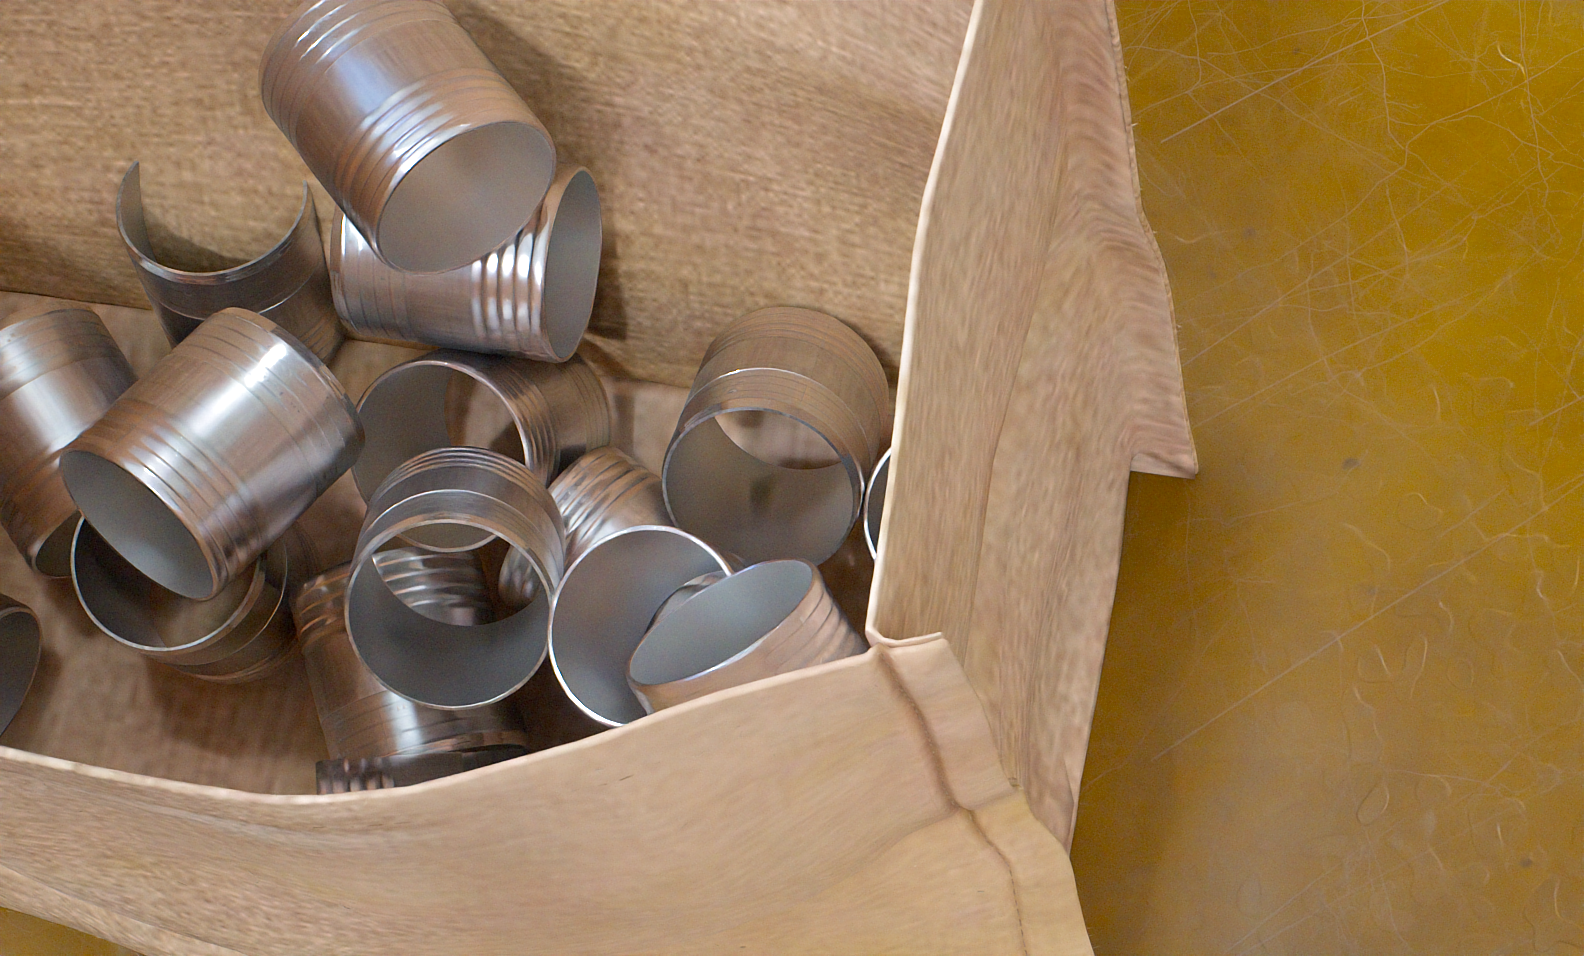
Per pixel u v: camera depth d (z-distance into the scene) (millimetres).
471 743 1089
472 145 1056
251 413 1037
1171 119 1196
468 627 1092
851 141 1061
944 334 871
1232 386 1172
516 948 926
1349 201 1187
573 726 1147
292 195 1118
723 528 1101
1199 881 1132
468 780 801
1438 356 1173
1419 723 1143
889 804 915
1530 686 1145
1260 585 1155
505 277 1054
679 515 1083
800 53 1029
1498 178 1188
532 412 1083
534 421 1082
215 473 1029
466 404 1161
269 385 1042
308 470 1052
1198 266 1183
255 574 1086
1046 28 914
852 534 1161
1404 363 1173
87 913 997
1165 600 1155
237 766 1147
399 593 1091
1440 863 1132
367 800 801
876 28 1006
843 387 1085
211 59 1087
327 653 1093
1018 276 935
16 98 1100
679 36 1044
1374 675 1147
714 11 1031
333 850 837
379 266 1058
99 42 1080
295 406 1045
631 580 1057
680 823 848
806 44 1025
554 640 1023
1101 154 985
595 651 1052
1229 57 1201
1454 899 1129
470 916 890
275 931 917
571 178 1066
